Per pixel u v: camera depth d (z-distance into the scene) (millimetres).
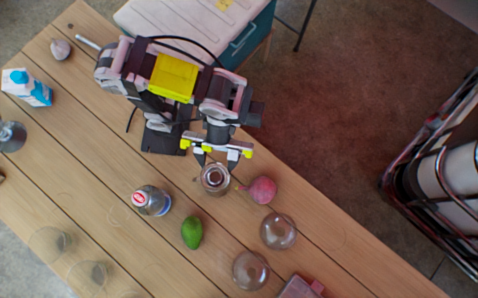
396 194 1656
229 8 1275
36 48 1003
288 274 855
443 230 1628
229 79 615
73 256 859
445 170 1265
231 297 841
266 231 881
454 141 1220
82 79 980
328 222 889
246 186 867
